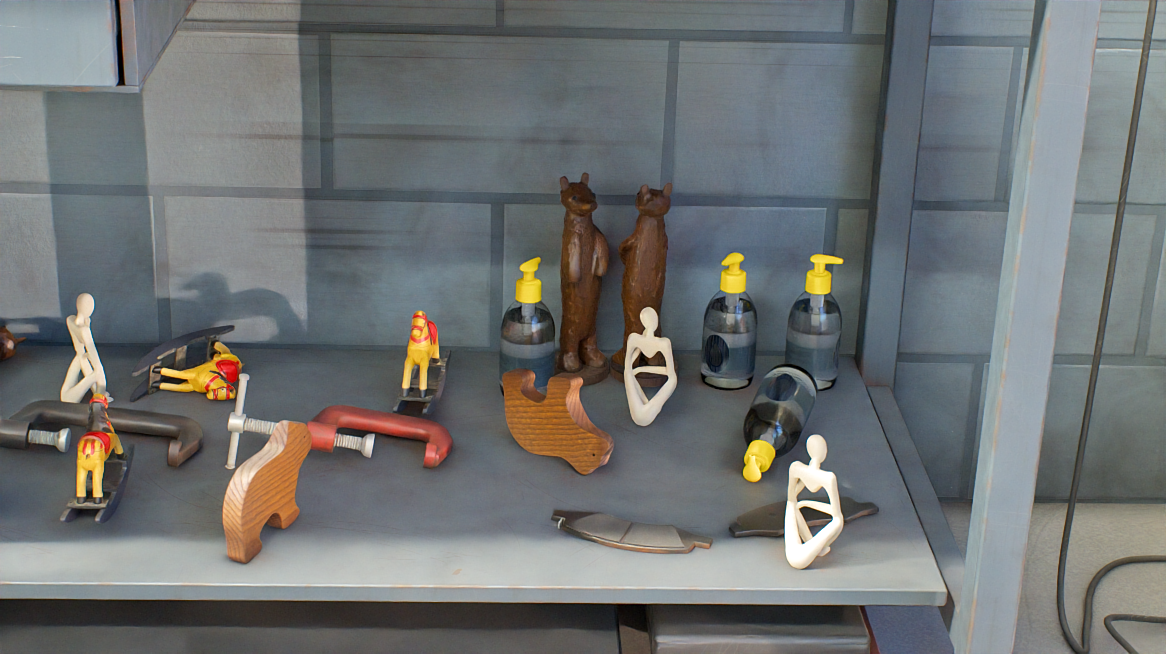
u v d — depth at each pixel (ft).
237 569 6.143
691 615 6.453
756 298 7.849
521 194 7.641
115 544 6.265
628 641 7.160
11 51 5.138
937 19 7.417
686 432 7.153
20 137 7.473
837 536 6.263
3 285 7.709
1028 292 5.471
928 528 6.668
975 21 7.426
